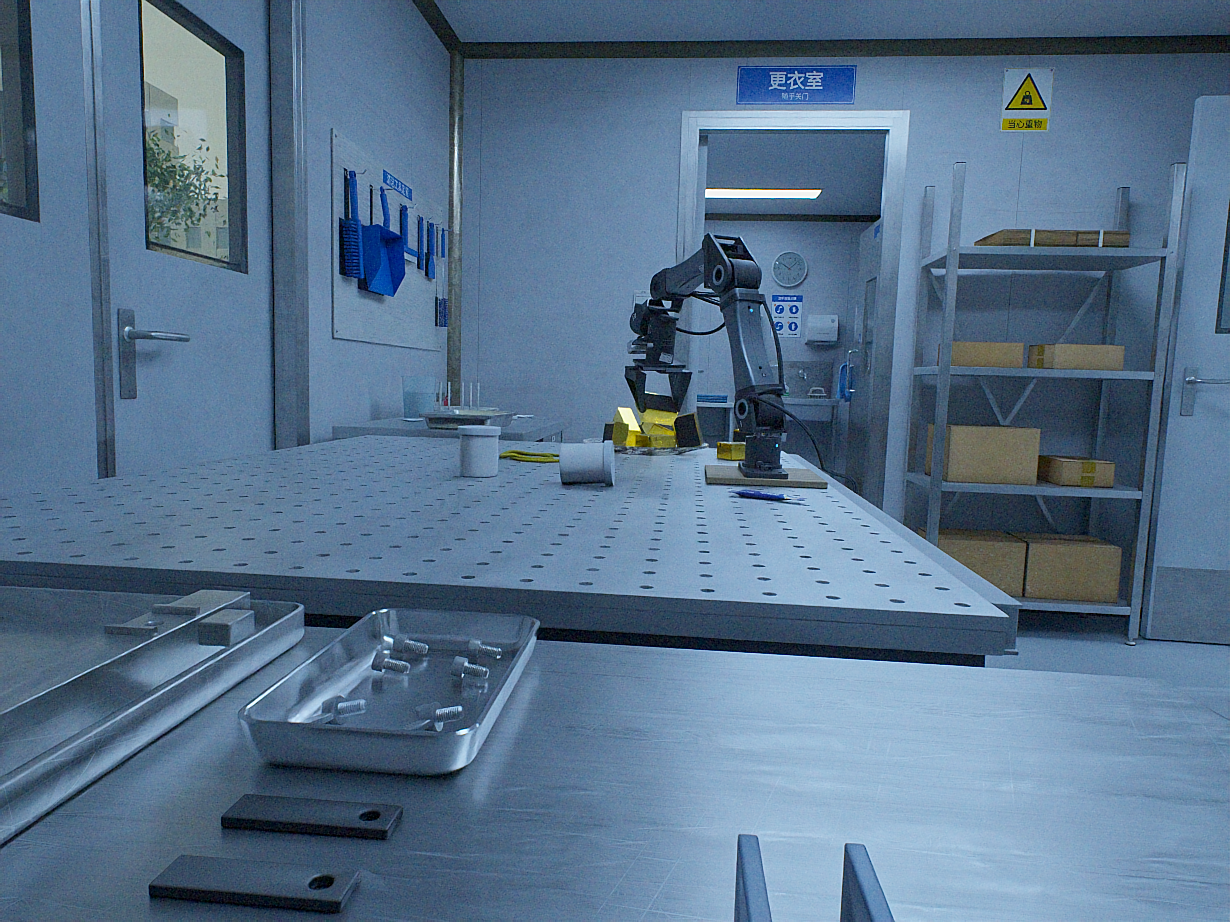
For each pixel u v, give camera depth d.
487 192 3.609
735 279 1.486
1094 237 3.029
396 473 1.387
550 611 0.659
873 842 0.284
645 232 3.563
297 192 2.190
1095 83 3.337
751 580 0.710
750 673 0.445
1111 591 3.144
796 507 1.142
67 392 1.490
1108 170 3.365
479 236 3.633
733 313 1.488
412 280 3.120
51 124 1.431
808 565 0.776
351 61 2.516
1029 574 3.177
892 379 3.527
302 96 2.198
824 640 0.639
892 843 0.284
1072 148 3.369
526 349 3.662
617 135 3.533
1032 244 3.041
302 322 2.246
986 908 0.250
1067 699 0.423
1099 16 3.101
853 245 6.836
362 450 1.774
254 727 0.316
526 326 3.652
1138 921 0.247
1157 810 0.313
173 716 0.350
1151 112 3.329
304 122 2.215
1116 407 3.453
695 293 1.715
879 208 6.499
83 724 0.345
